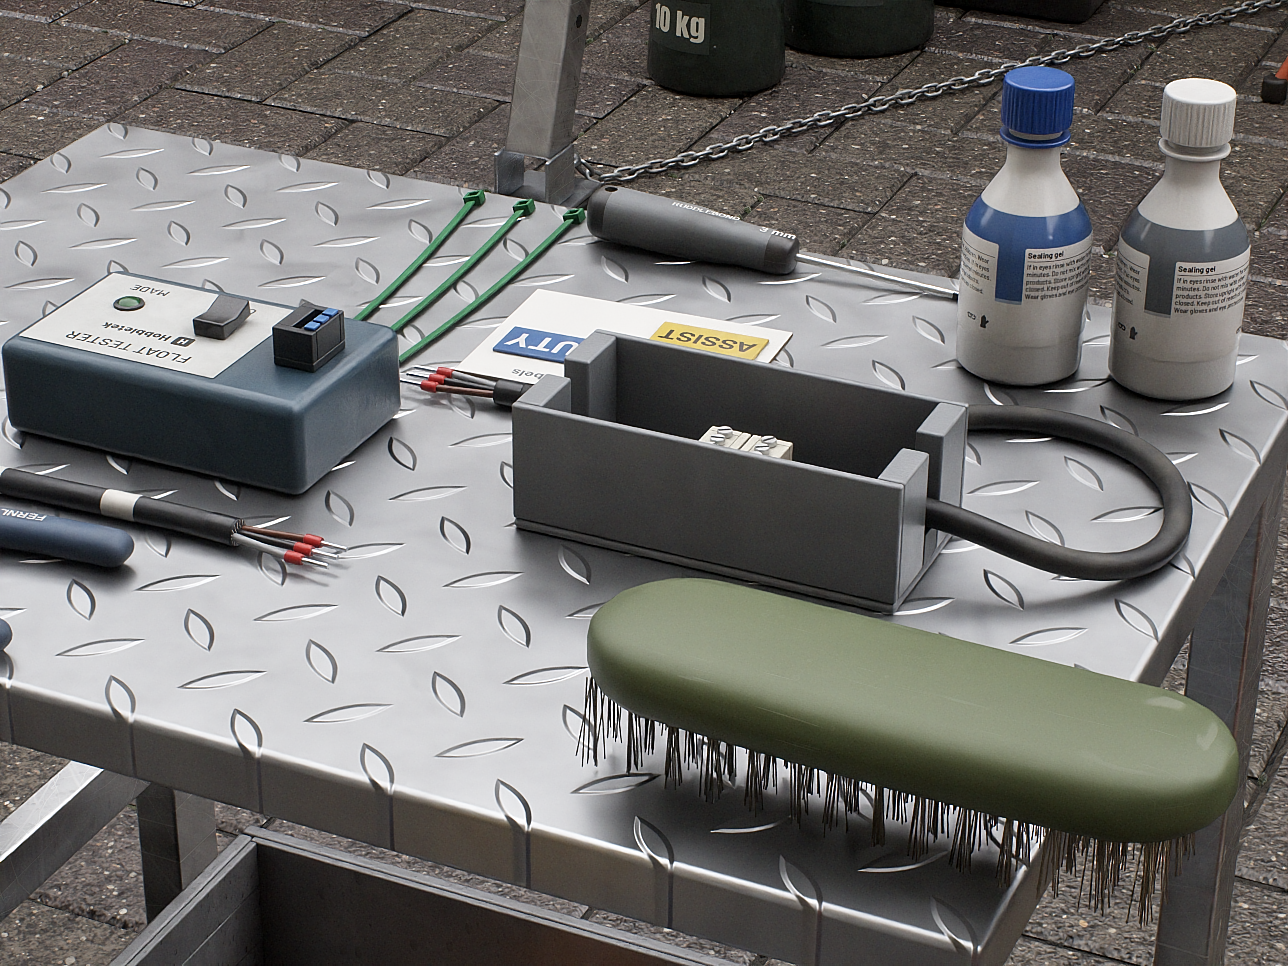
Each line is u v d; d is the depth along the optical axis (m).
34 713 0.829
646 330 1.039
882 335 1.041
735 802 0.779
